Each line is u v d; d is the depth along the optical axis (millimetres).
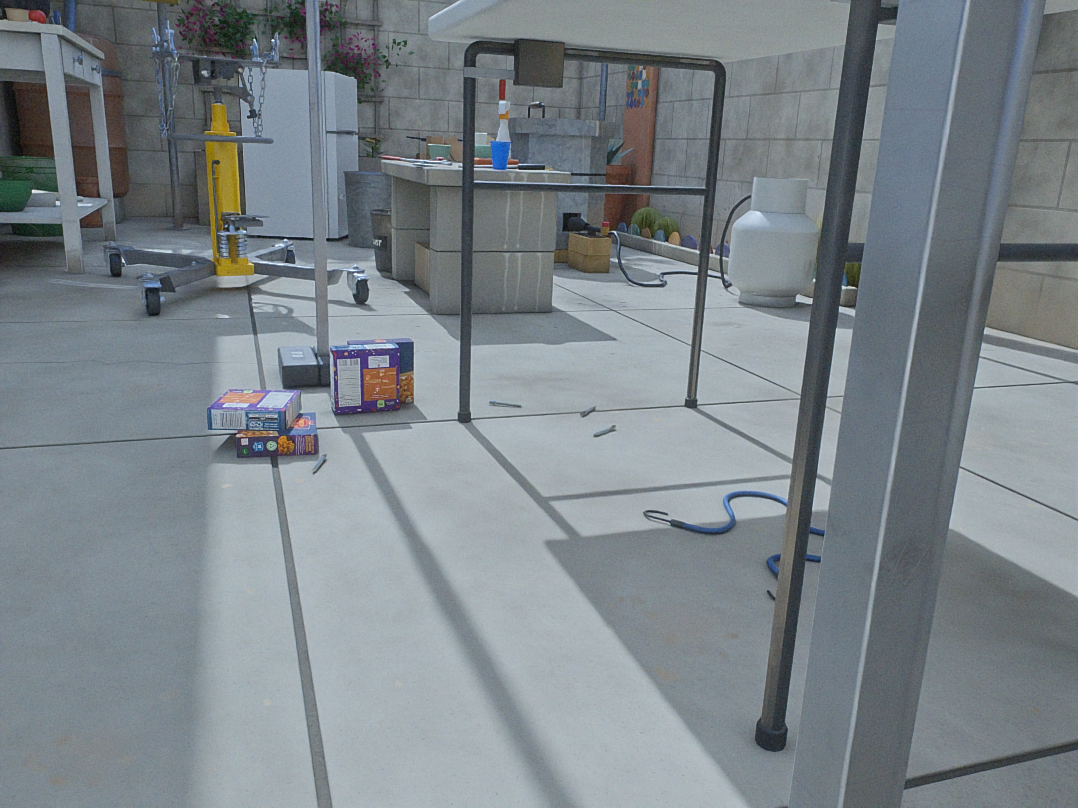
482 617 1013
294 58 5582
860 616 262
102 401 1758
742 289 3240
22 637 939
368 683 882
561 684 893
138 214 5531
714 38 1421
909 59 232
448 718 833
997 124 226
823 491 1443
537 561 1155
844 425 264
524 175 2730
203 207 5164
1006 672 951
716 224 4585
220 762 764
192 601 1023
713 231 4617
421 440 1607
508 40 1561
